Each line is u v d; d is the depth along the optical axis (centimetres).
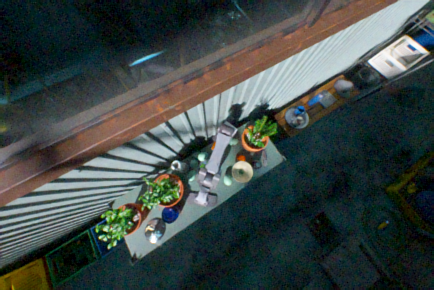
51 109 90.9
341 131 200.3
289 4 148.9
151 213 86.9
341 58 122.1
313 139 195.2
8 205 45.2
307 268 153.4
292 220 165.9
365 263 154.3
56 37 225.6
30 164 36.7
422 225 161.0
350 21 60.8
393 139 200.1
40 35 225.4
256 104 102.6
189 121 65.2
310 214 168.5
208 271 149.0
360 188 179.3
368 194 177.7
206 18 144.9
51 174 39.3
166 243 154.4
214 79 46.2
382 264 147.9
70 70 99.9
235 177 90.9
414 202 165.0
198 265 150.1
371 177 183.8
